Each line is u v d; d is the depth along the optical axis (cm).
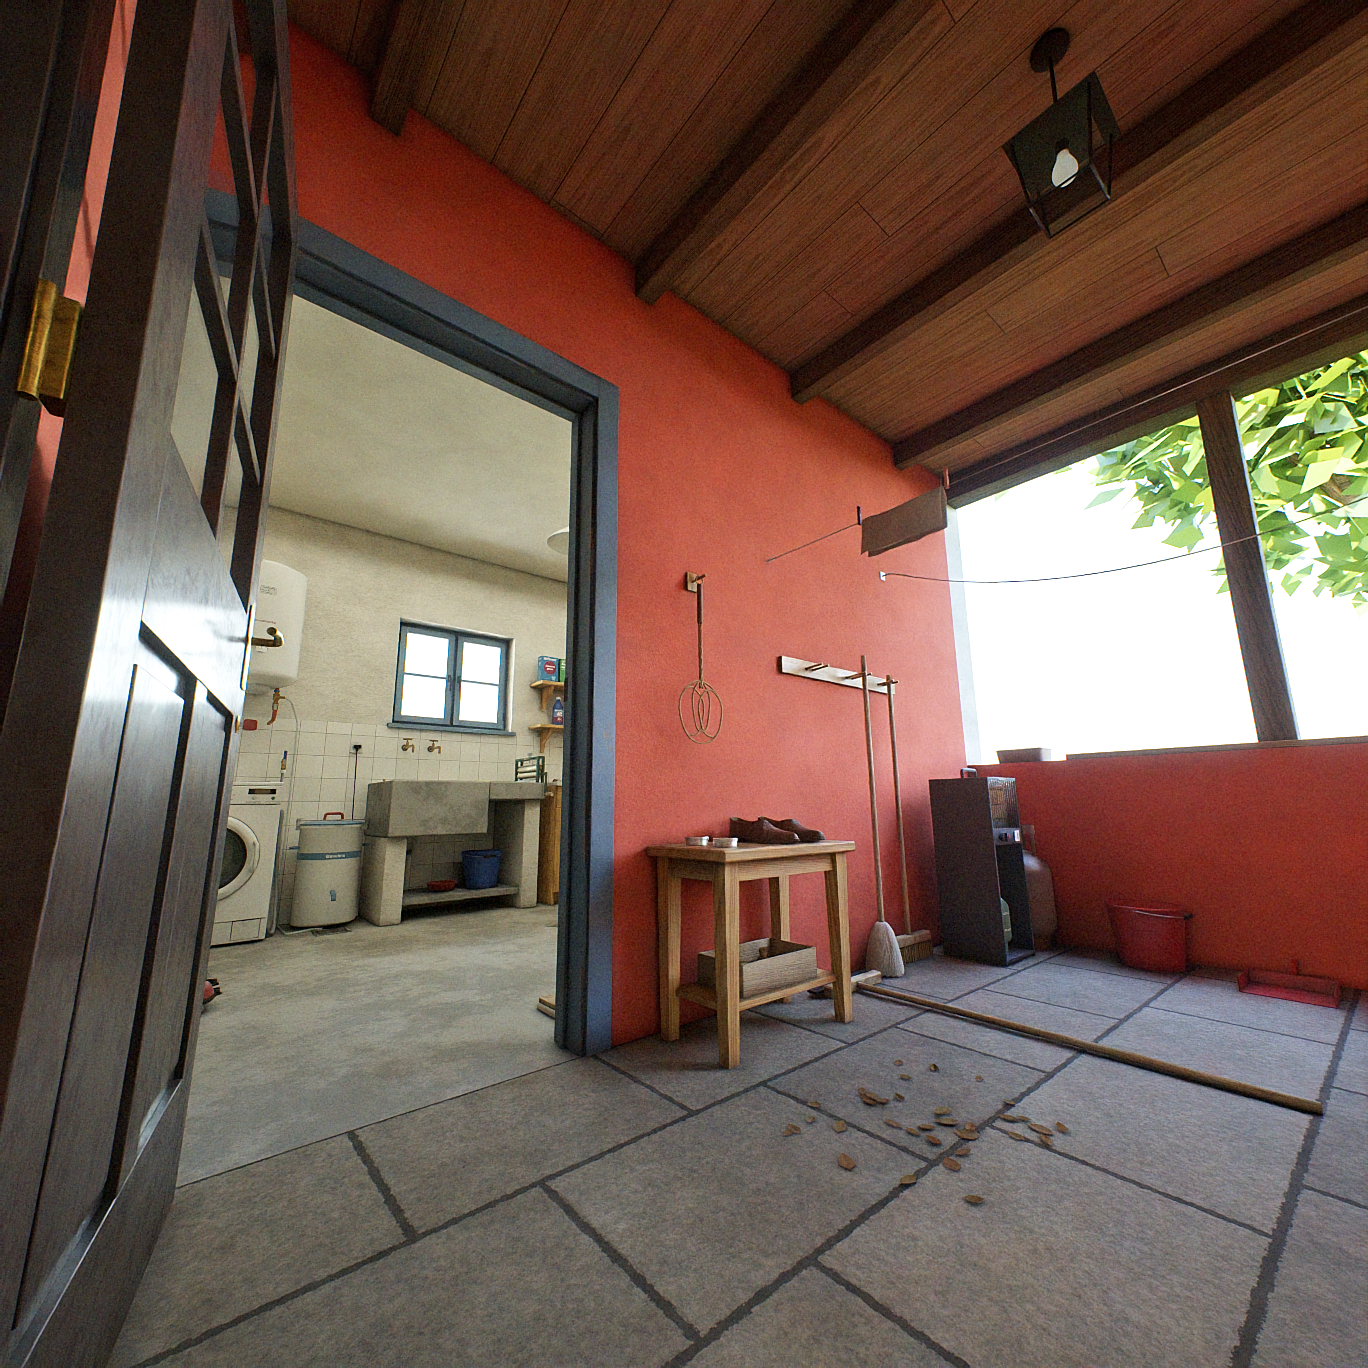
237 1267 93.7
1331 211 214.7
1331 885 235.4
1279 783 248.9
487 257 187.6
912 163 194.9
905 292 242.6
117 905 61.7
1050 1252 94.5
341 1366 76.9
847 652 284.0
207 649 87.2
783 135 174.3
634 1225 100.8
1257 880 250.7
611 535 201.1
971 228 216.8
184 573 71.5
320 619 414.3
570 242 210.4
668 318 237.3
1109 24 162.5
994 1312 83.6
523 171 195.8
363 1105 143.0
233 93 81.6
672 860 187.6
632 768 194.2
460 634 489.3
